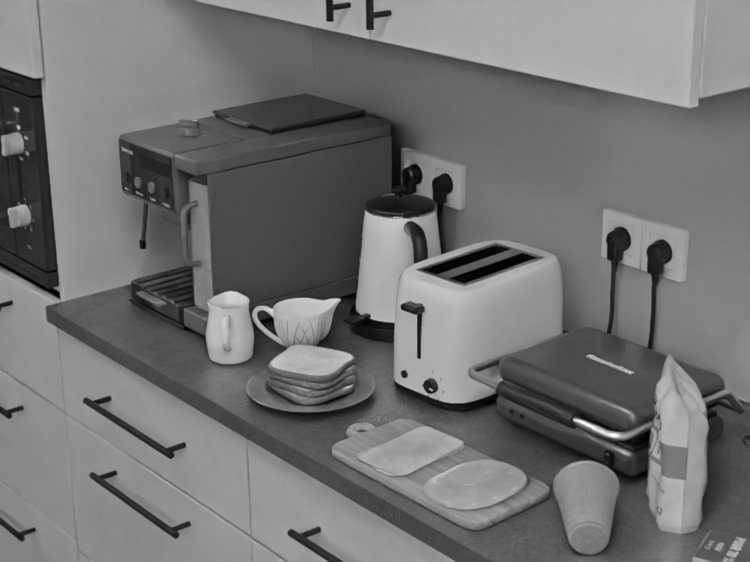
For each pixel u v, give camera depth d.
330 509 2.084
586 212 2.389
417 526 1.895
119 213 2.679
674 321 2.294
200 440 2.336
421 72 2.628
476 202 2.592
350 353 2.411
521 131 2.464
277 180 2.462
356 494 1.988
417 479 1.963
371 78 2.743
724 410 2.192
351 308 2.543
